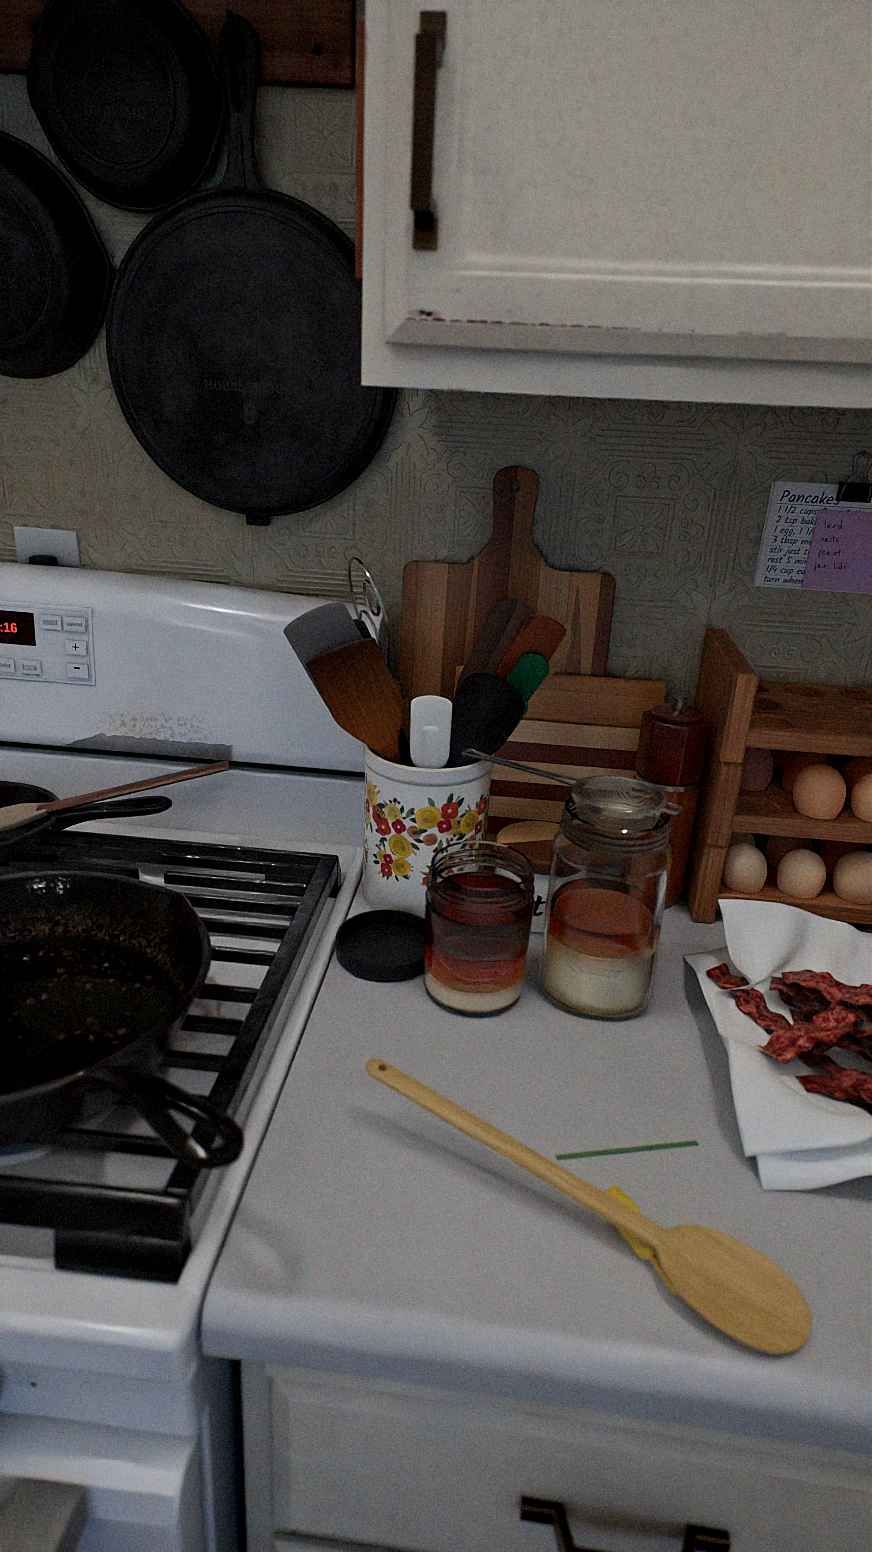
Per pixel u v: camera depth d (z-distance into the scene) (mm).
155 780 927
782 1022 725
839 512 918
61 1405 539
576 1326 514
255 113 822
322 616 817
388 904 875
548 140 565
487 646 861
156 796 950
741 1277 539
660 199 570
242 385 899
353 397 892
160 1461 538
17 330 899
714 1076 702
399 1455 565
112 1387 524
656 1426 523
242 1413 589
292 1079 677
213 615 949
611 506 944
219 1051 725
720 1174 616
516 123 563
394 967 783
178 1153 497
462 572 958
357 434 905
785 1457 535
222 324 879
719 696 862
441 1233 563
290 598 967
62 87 816
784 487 915
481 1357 505
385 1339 510
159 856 914
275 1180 594
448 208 577
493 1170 609
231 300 869
